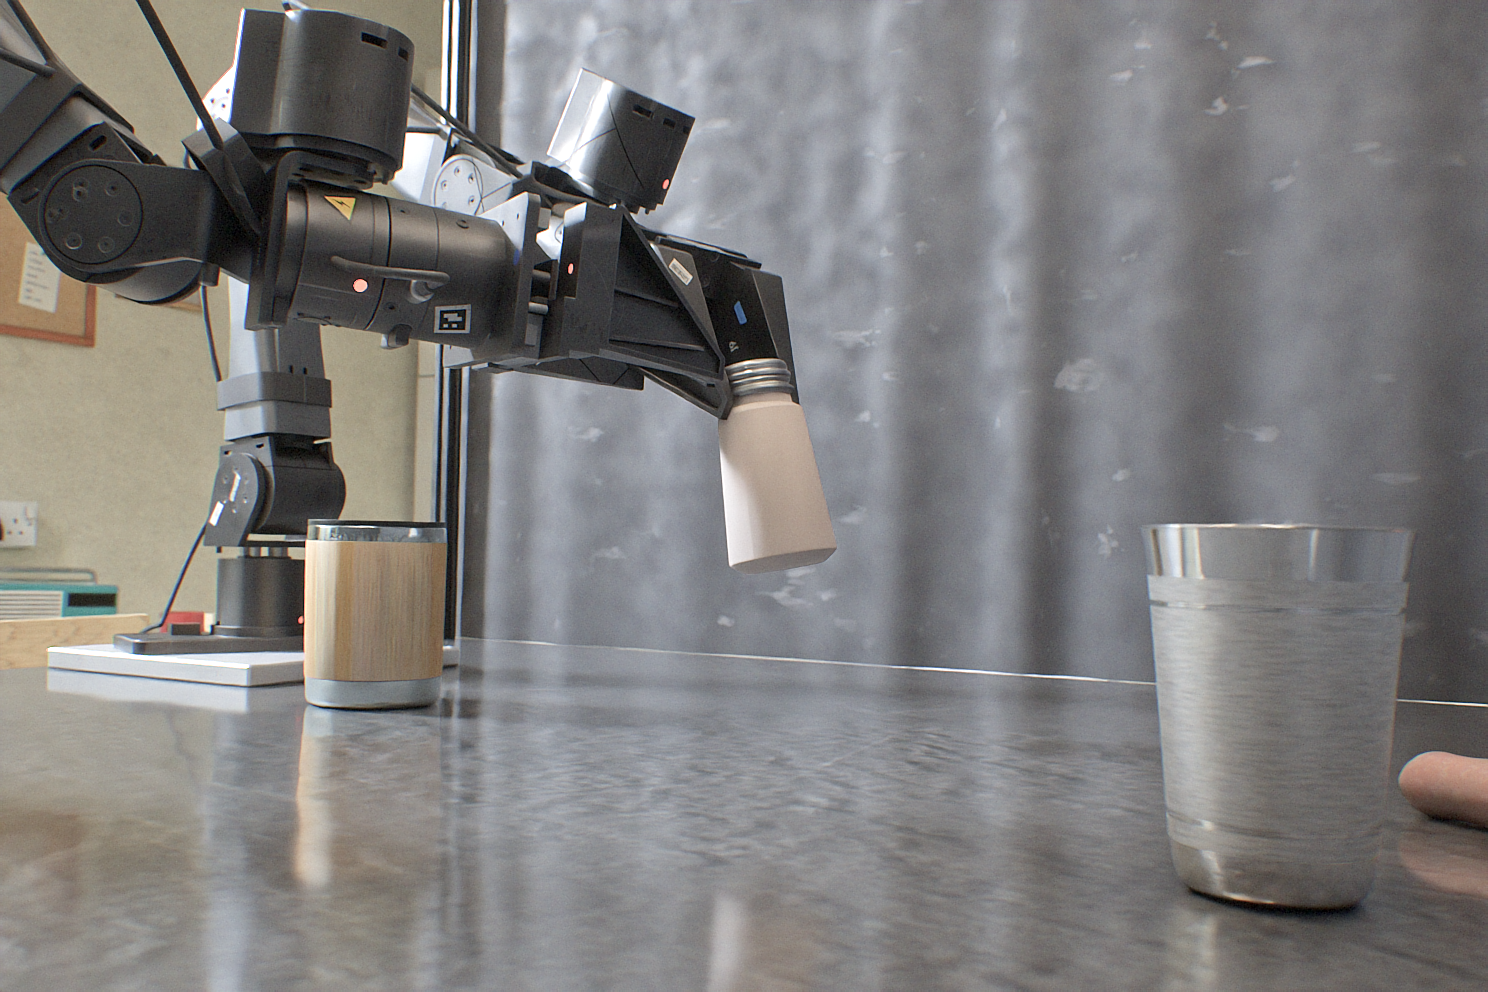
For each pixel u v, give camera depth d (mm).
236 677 880
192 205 589
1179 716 394
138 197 590
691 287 732
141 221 589
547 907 370
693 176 1232
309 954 324
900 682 992
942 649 1112
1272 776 375
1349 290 967
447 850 434
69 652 961
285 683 905
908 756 646
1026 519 1074
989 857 440
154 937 335
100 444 2814
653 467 1246
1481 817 496
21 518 2630
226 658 920
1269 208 1001
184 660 905
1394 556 376
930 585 1116
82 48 2775
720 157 1219
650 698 861
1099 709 850
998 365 1094
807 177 1182
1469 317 932
